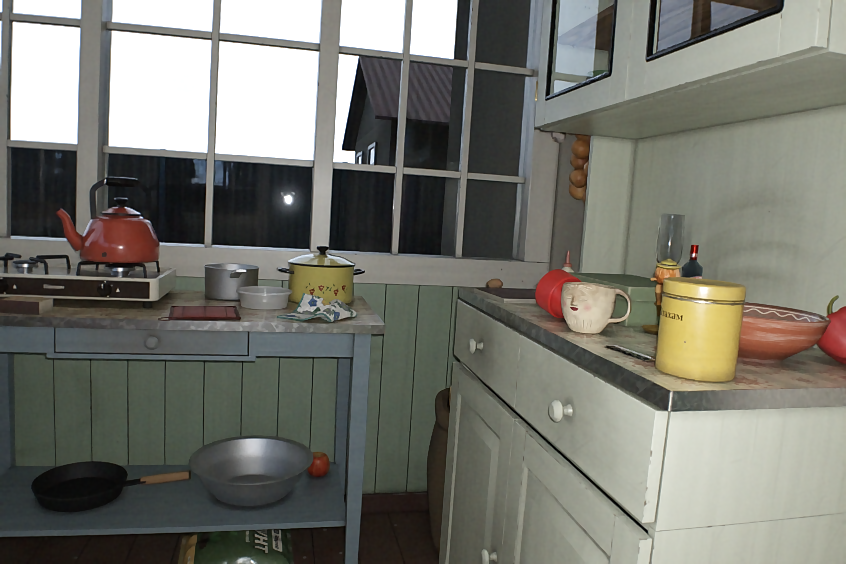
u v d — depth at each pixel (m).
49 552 1.701
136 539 1.811
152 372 1.881
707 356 0.738
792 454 0.757
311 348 1.515
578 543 0.878
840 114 0.974
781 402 0.726
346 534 1.585
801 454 0.760
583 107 1.270
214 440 1.948
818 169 1.015
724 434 0.729
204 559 1.628
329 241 2.012
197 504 1.625
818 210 1.014
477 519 1.318
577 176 1.769
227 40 1.859
